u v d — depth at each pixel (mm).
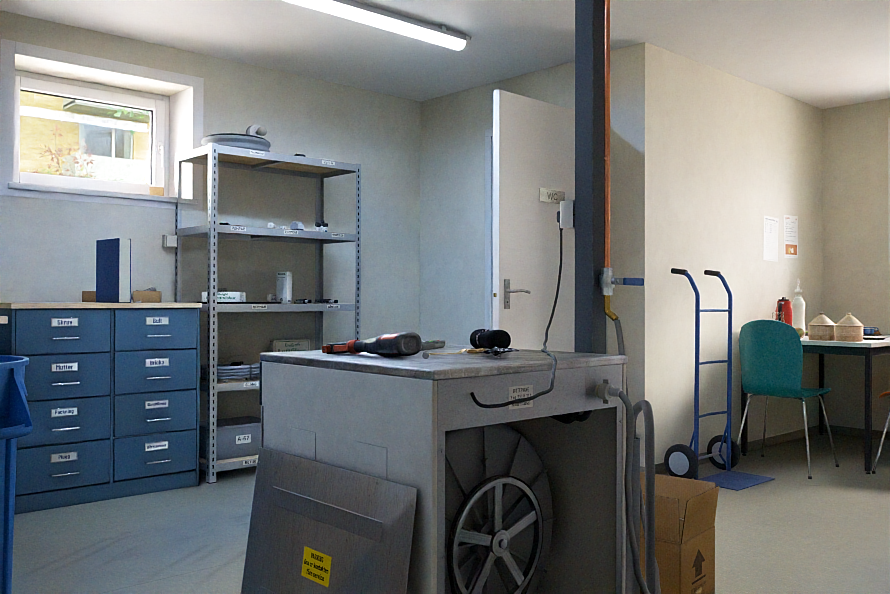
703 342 4928
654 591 1891
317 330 5305
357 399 1662
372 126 5617
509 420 1636
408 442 1543
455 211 5634
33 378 3735
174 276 4654
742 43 4541
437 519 1505
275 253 5099
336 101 5415
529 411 1677
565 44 4574
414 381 1532
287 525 1793
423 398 1513
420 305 5895
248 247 4972
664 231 4645
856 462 4947
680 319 4755
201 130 4764
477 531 1781
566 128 4532
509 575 1888
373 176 5621
